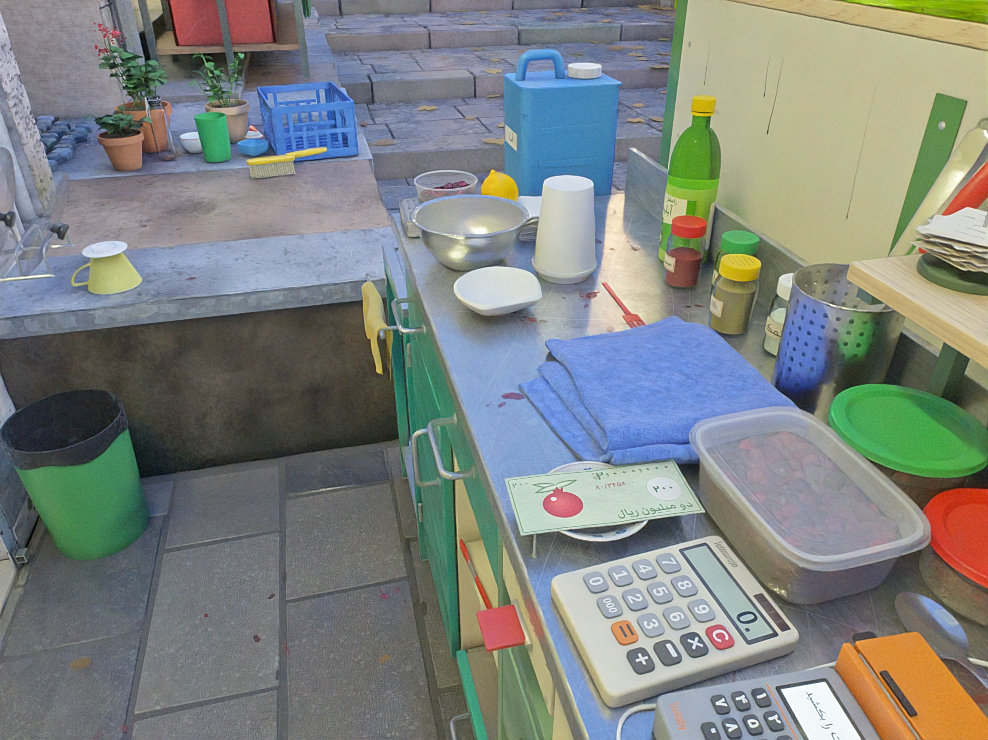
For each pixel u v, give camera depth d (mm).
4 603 1670
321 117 3066
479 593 1170
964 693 440
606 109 1321
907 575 585
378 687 1485
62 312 1732
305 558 1782
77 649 1563
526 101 1283
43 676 1508
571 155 1350
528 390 804
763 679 472
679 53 1239
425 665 1531
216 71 2851
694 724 446
